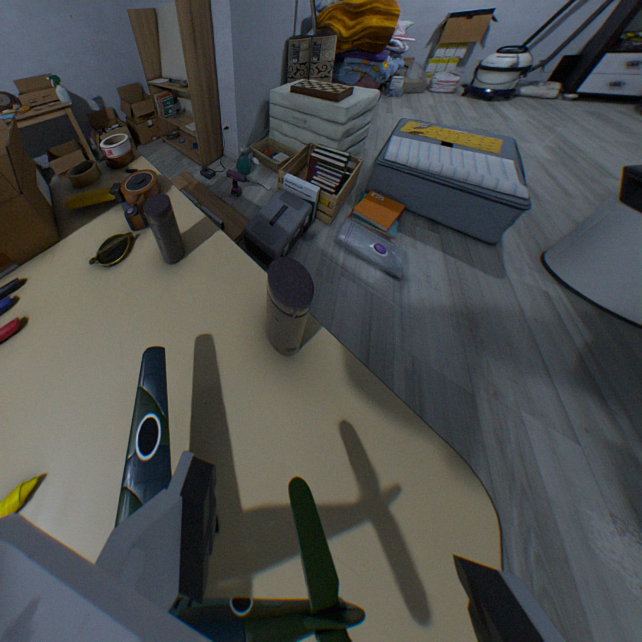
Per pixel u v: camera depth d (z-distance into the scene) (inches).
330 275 37.16
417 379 25.72
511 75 80.82
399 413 8.53
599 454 20.27
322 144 61.21
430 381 25.45
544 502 18.72
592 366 24.86
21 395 10.42
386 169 46.07
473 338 28.14
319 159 52.00
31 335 12.61
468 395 24.21
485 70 85.60
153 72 79.84
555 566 16.63
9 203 15.23
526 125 68.74
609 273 27.78
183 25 49.10
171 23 68.04
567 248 31.69
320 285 36.00
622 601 15.45
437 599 5.82
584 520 17.90
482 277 33.97
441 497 6.99
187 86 62.01
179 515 2.63
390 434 8.14
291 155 67.11
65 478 8.23
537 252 36.08
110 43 87.51
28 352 11.90
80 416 9.57
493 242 37.33
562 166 51.83
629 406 22.28
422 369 26.36
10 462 8.72
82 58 82.37
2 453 8.95
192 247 16.37
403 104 95.08
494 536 6.40
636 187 25.21
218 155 74.37
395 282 34.94
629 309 27.09
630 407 22.22
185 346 11.23
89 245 17.81
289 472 7.73
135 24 70.37
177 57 69.99
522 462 20.42
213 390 9.73
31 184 18.83
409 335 29.19
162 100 77.38
